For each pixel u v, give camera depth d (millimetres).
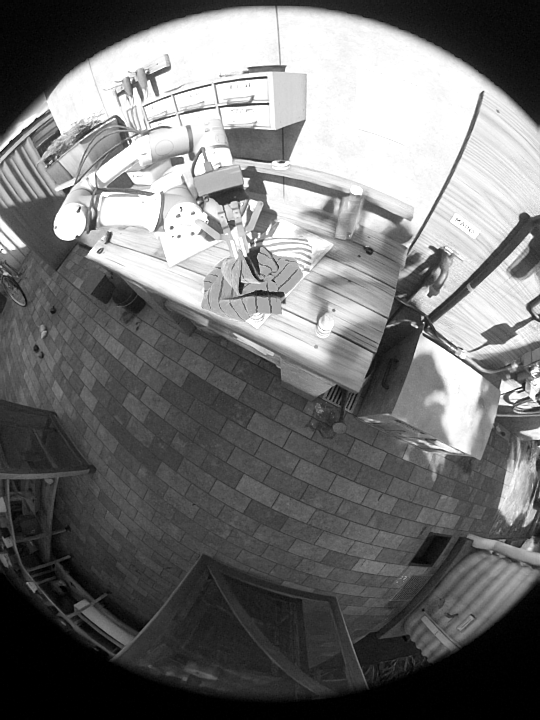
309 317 484
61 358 1370
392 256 536
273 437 1158
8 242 1482
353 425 1156
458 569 573
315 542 947
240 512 1028
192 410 1216
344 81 185
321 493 1046
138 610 627
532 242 214
